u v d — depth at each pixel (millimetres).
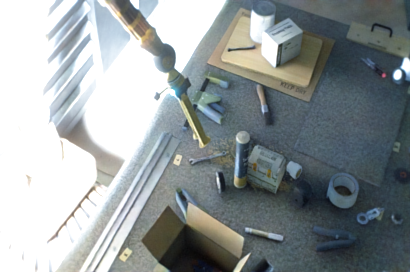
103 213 2203
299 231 2169
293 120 2509
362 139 2441
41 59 2176
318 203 2247
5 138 2155
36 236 2428
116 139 3538
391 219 2208
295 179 2316
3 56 2773
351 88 2626
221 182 2221
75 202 2528
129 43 3930
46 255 2547
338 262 2092
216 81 2627
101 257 2079
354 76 2674
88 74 3525
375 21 4266
